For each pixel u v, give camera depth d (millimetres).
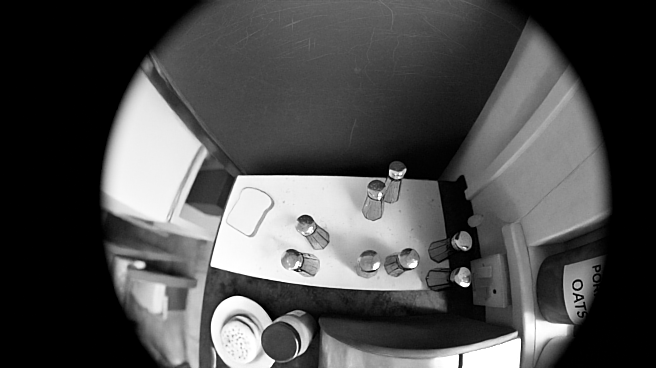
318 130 348
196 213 1136
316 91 264
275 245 352
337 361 167
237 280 319
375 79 241
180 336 862
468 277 216
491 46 154
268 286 317
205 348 242
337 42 188
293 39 180
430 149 378
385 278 321
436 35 164
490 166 272
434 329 190
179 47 141
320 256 342
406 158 416
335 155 422
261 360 236
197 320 956
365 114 307
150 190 381
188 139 536
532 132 166
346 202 393
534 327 137
